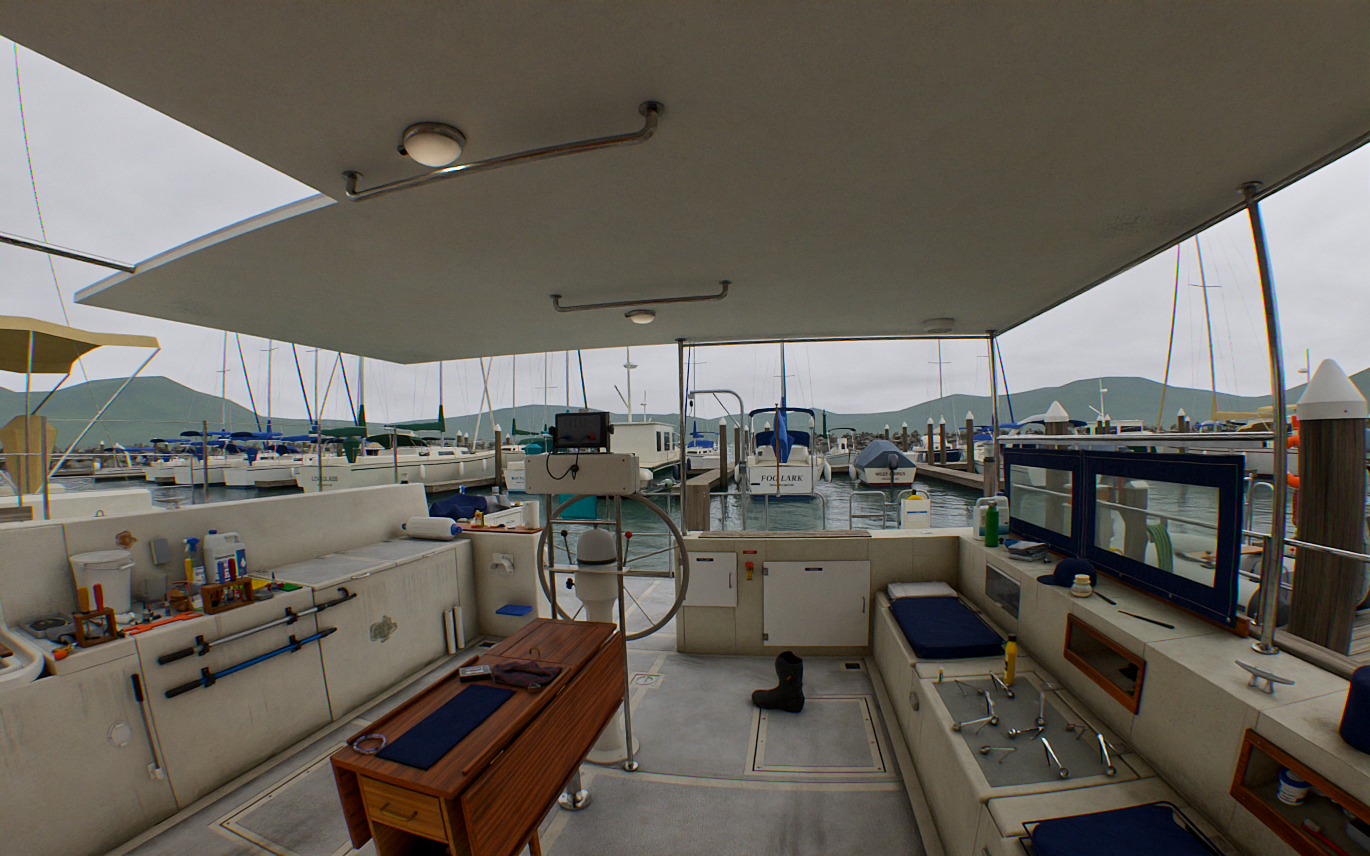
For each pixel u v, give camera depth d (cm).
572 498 243.1
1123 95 80.7
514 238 167.7
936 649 210.4
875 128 106.3
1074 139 100.2
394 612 279.9
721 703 268.4
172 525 196.3
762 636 333.9
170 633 145.9
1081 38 68.0
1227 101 73.1
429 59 77.0
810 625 327.3
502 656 160.3
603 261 196.6
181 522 201.6
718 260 199.6
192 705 149.1
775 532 352.6
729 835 162.7
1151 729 114.5
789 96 95.9
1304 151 80.2
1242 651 104.6
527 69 84.0
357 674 244.0
